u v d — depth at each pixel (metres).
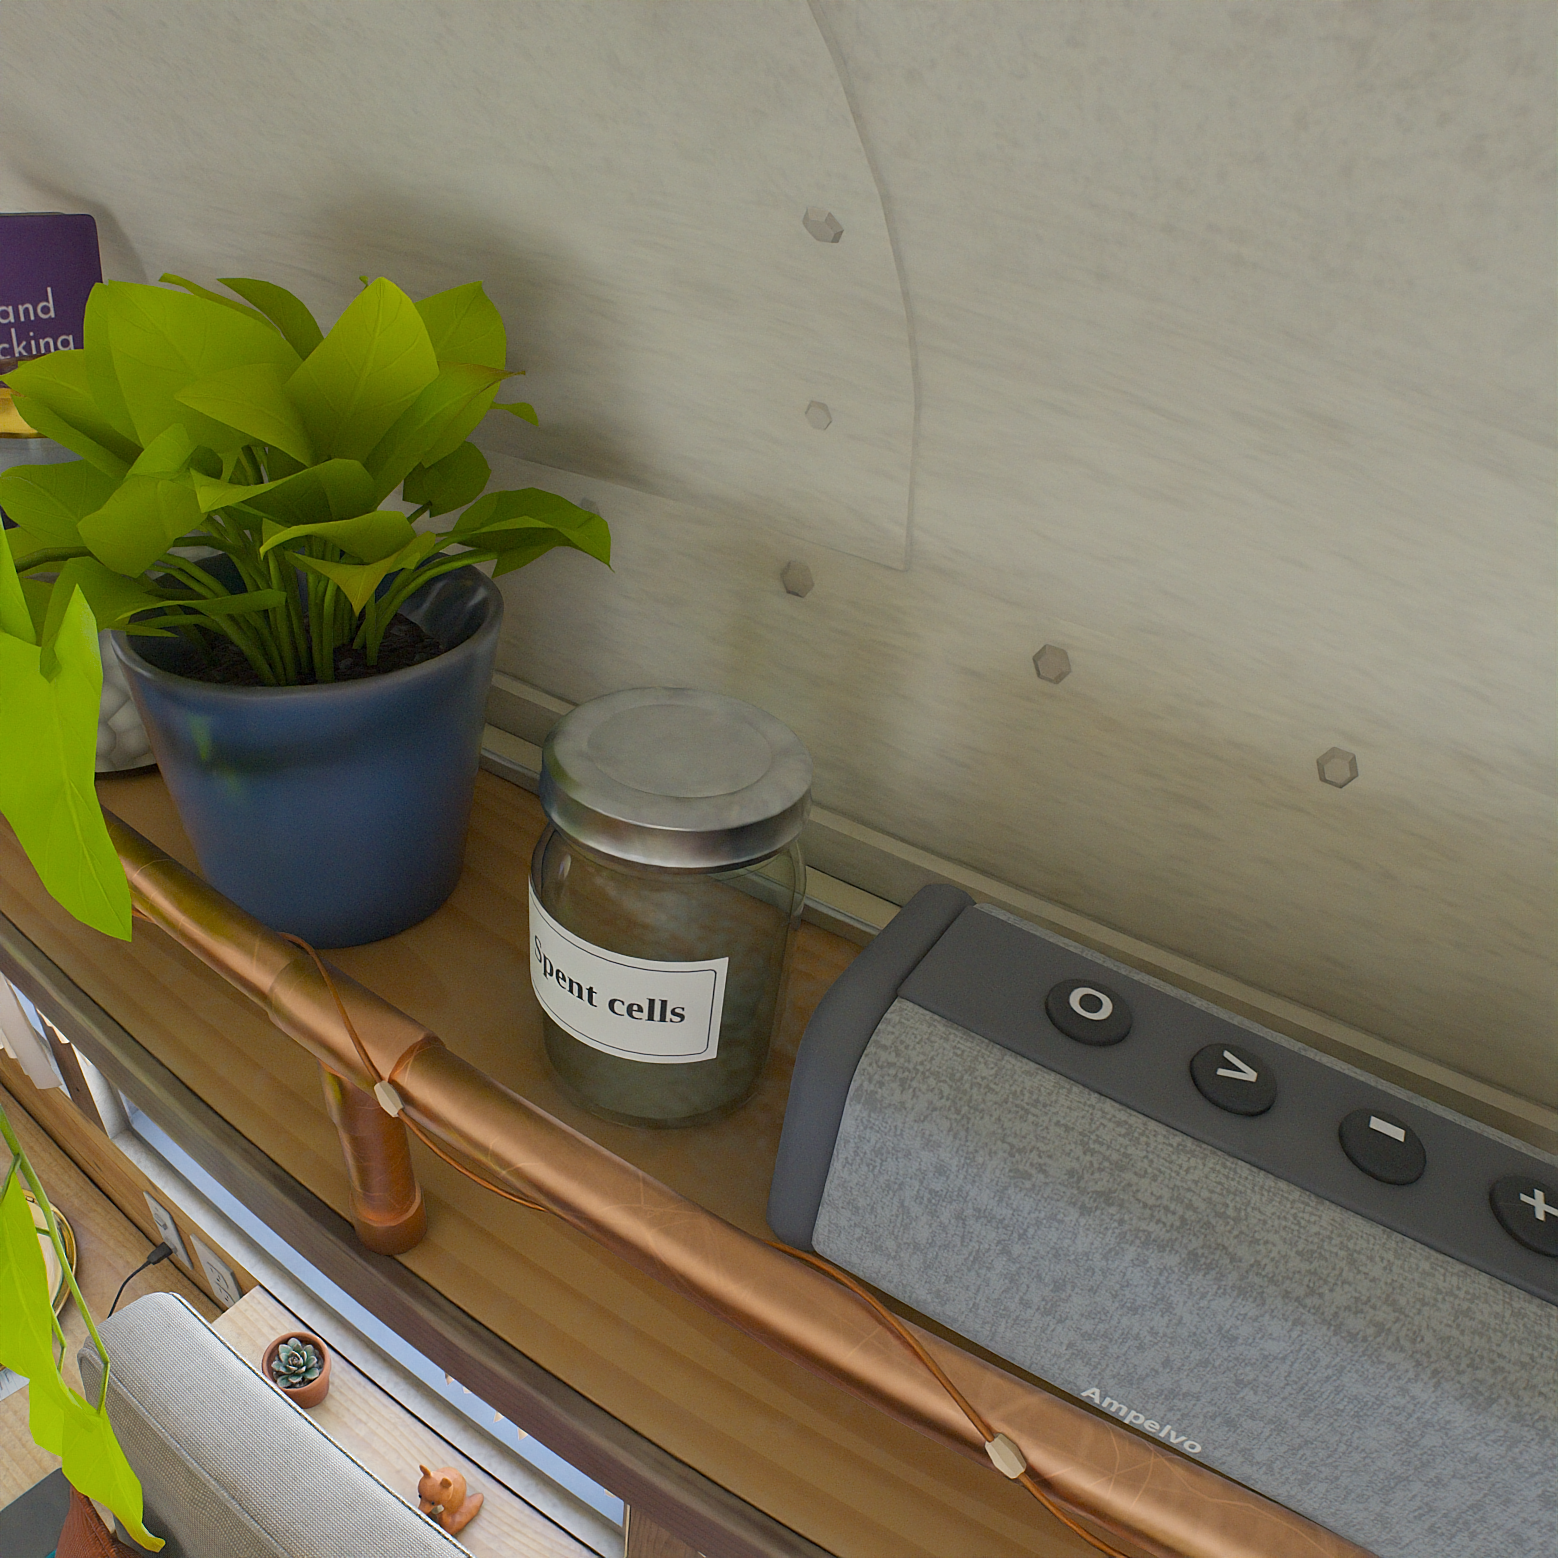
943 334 0.218
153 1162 0.982
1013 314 0.203
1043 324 0.201
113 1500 0.225
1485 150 0.118
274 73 0.224
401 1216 0.197
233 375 0.180
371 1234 0.196
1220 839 0.255
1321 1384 0.145
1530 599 0.186
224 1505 0.623
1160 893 0.270
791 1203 0.198
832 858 0.317
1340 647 0.217
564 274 0.262
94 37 0.235
